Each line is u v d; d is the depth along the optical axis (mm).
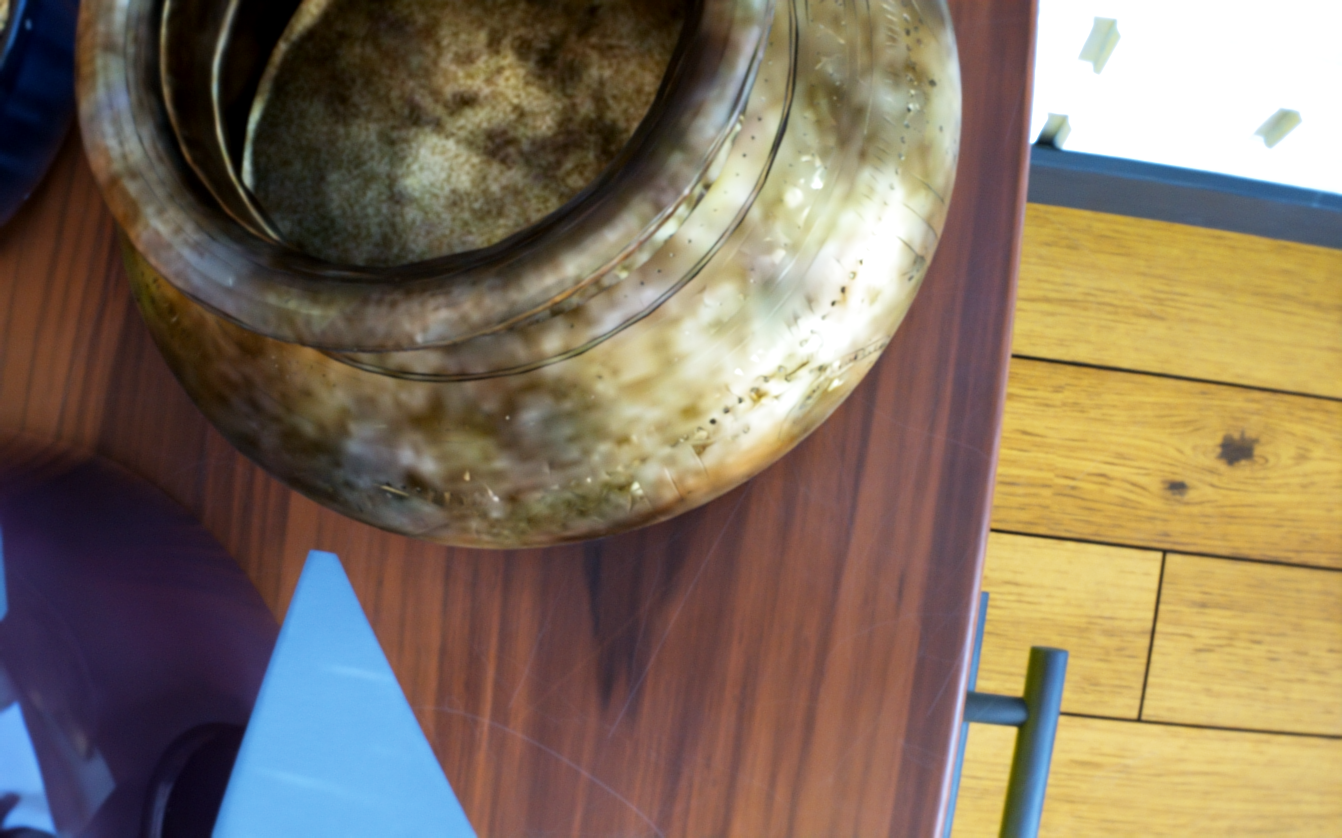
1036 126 688
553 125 271
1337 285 787
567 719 271
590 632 271
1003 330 264
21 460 235
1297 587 779
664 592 270
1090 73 601
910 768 261
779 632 266
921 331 266
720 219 179
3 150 249
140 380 288
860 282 188
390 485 194
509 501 193
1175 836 779
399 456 191
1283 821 769
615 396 184
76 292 292
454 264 155
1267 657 779
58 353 292
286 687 56
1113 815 786
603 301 179
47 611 196
